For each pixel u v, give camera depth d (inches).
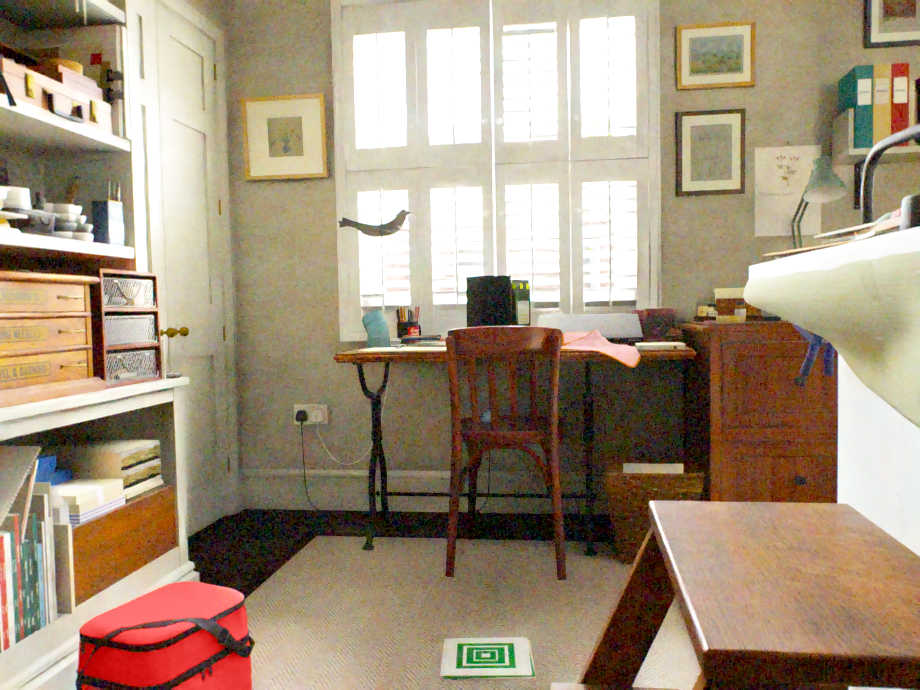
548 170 128.18
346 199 133.03
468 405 133.72
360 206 135.13
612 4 125.42
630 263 126.76
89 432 91.74
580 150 127.23
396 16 130.27
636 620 36.23
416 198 131.33
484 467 133.90
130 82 87.82
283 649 80.35
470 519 116.65
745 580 26.01
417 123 130.78
